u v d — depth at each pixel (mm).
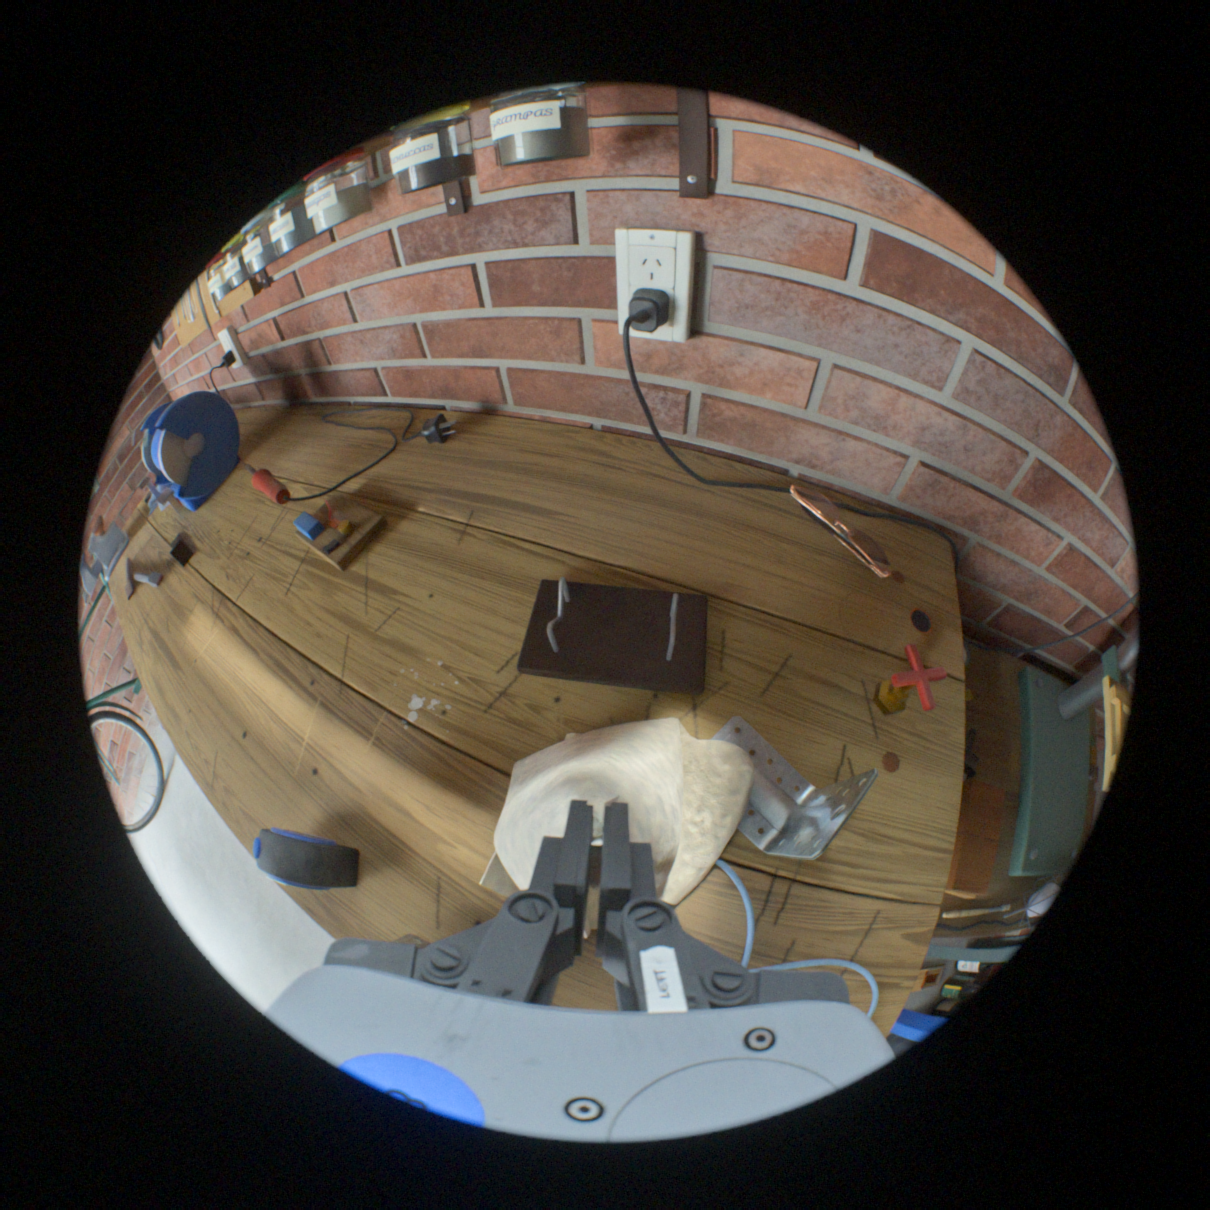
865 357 293
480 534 412
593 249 310
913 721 284
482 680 326
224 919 751
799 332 305
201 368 655
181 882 773
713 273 291
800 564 374
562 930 71
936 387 276
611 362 415
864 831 243
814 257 239
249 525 465
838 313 272
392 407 593
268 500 491
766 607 350
